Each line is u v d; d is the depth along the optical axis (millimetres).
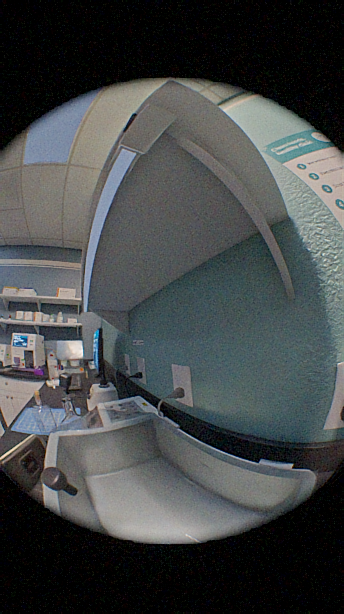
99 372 686
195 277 334
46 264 1367
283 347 160
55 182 548
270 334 182
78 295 1650
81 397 537
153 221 172
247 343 216
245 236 207
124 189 110
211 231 201
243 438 161
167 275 363
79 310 1625
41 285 1298
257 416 168
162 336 447
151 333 511
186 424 296
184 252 262
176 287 397
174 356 389
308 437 65
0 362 492
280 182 121
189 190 121
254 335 206
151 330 512
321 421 60
